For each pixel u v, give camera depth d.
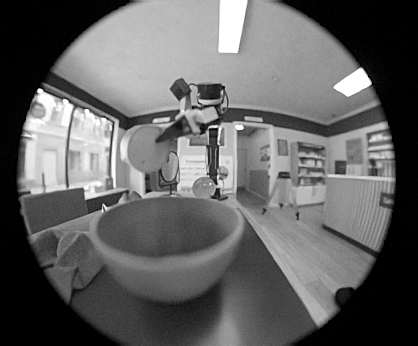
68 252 0.083
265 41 0.738
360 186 0.619
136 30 0.551
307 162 2.254
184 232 0.207
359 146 1.291
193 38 0.808
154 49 0.896
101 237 0.078
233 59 1.138
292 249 0.935
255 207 2.590
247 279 0.128
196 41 0.855
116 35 0.516
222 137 2.550
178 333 0.050
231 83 1.700
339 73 0.678
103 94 1.507
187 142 2.611
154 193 0.775
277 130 2.449
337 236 0.862
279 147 2.468
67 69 0.569
